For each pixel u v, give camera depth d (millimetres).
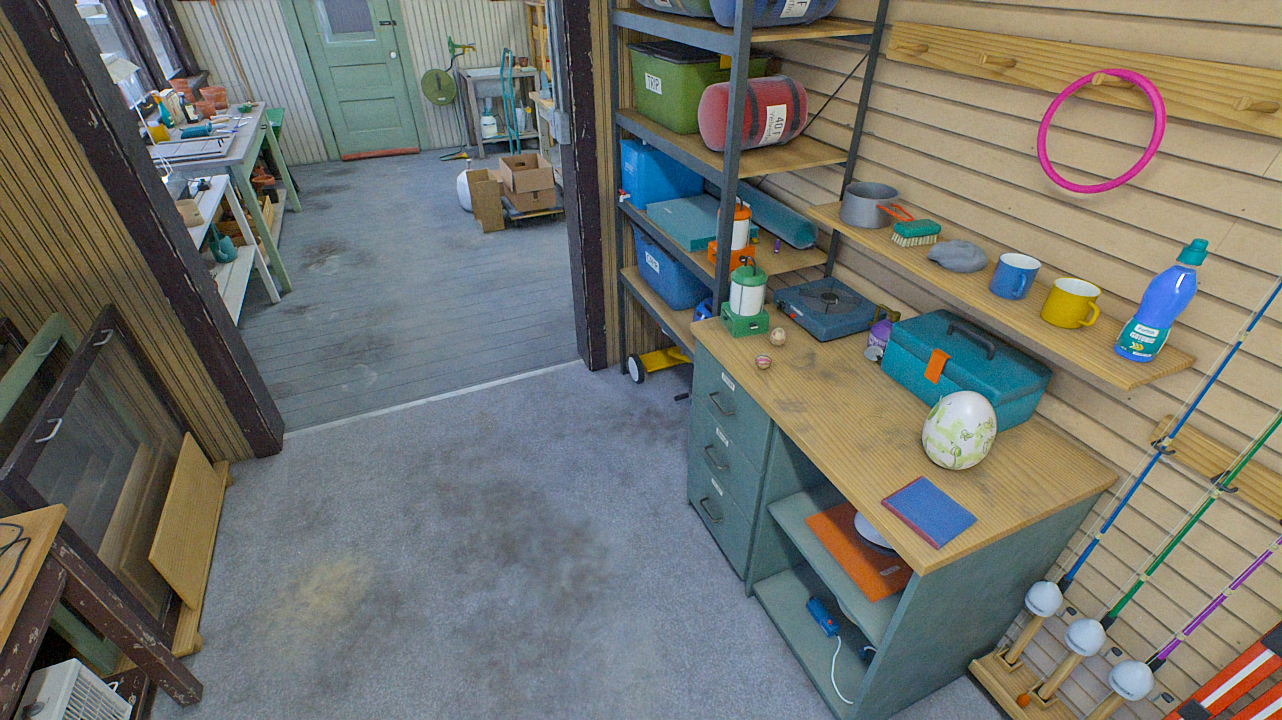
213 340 2192
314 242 4385
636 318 2979
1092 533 1294
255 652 1838
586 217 2540
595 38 2172
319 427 2693
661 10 1899
